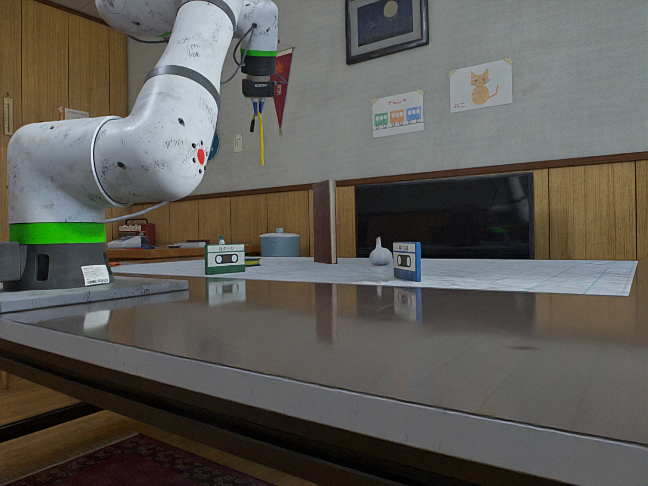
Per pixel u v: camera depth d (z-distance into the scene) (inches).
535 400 9.09
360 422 9.94
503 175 72.64
